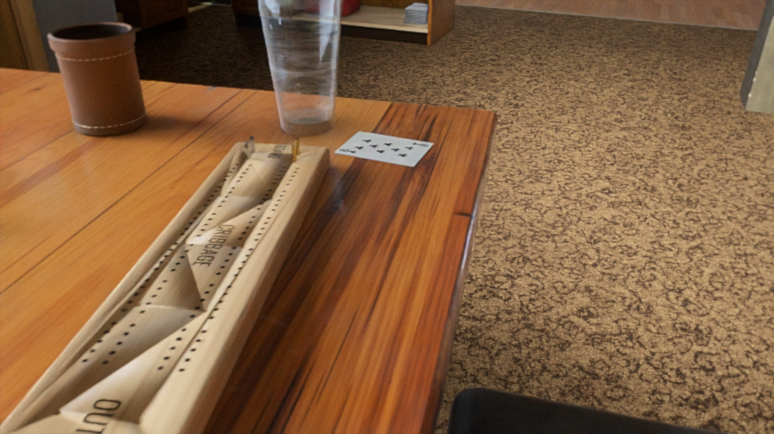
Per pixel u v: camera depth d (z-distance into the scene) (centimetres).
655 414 133.6
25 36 177.9
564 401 136.6
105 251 49.3
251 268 43.6
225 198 52.4
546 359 148.0
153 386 33.8
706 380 142.4
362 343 40.2
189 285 41.8
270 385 37.0
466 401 74.2
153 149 66.3
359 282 46.0
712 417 133.0
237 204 51.5
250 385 37.0
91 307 43.2
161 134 69.9
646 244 192.5
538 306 165.5
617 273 178.9
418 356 39.2
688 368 145.7
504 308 164.6
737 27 443.7
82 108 67.5
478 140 69.2
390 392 36.6
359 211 55.1
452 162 64.1
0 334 40.7
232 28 427.3
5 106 77.2
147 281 42.1
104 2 194.4
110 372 34.7
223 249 45.6
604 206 213.3
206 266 43.7
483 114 76.2
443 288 45.4
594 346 152.1
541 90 319.0
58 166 62.6
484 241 193.2
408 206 56.0
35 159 63.9
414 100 304.2
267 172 56.7
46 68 180.8
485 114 76.2
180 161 63.8
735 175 235.1
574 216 207.1
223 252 45.3
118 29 70.4
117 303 40.0
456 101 303.5
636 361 147.6
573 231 198.8
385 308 43.4
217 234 47.4
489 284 173.8
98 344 36.7
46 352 39.2
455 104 299.8
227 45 389.1
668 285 174.1
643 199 217.9
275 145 62.0
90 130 68.6
